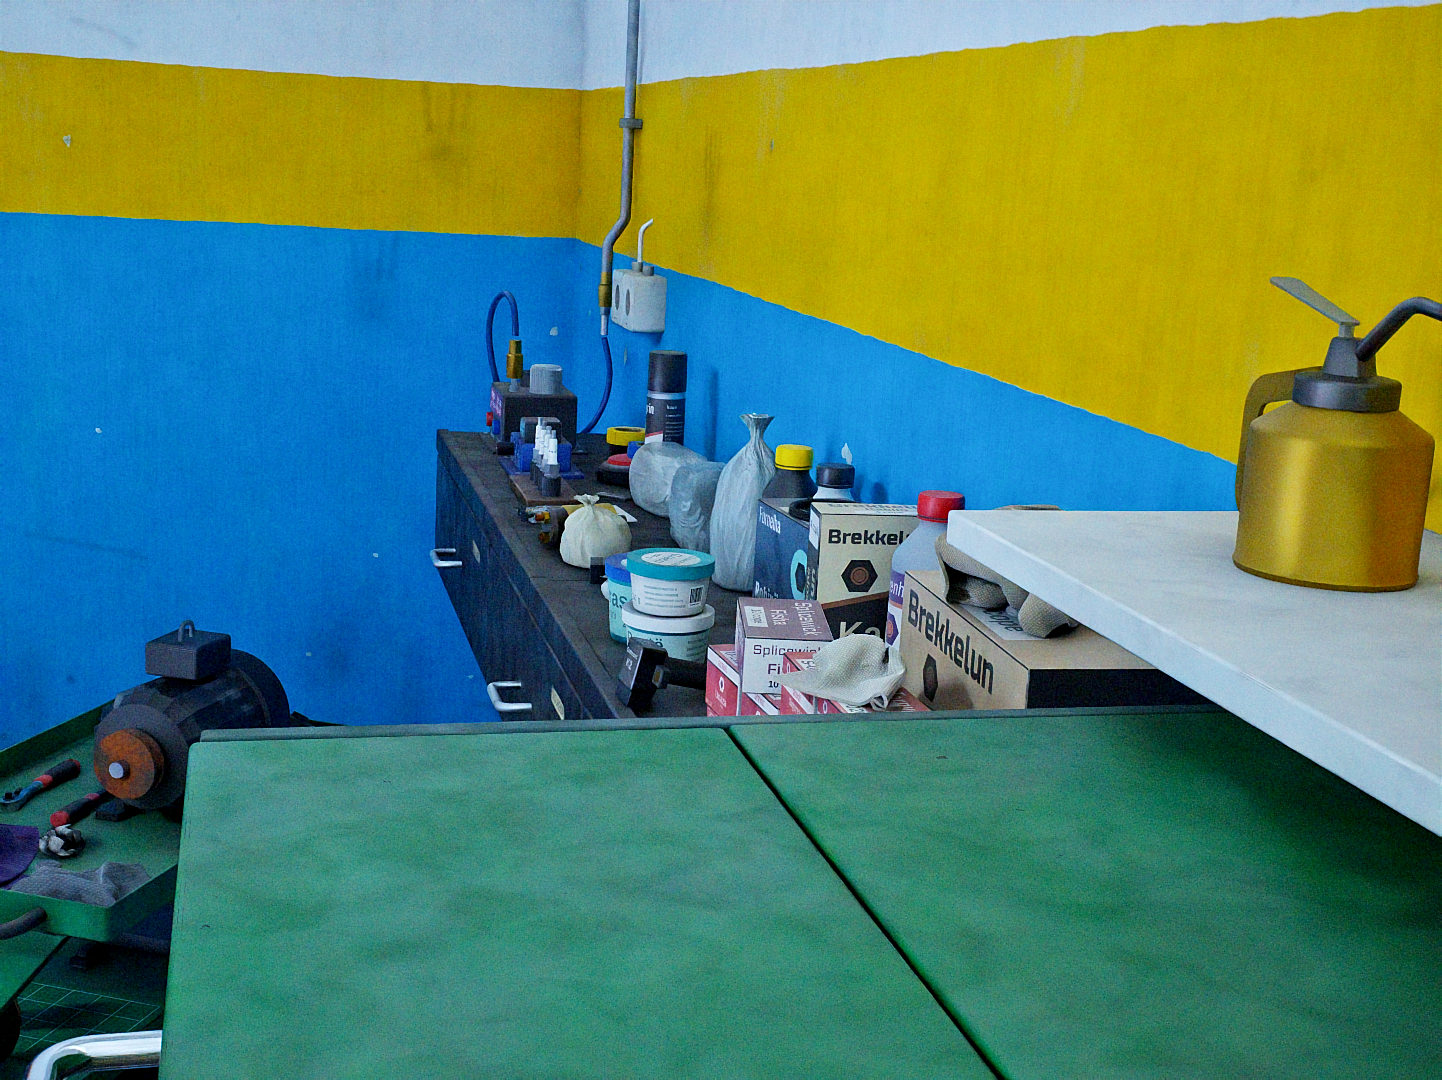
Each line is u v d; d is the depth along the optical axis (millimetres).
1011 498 1491
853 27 1878
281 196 3311
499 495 2337
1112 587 795
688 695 1528
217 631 3453
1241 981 530
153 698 2688
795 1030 486
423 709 3582
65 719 3420
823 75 1976
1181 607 765
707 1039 478
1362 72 1026
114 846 2683
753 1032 483
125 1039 511
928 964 530
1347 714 625
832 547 1509
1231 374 1159
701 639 1590
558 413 2664
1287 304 1098
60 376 3287
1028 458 1458
